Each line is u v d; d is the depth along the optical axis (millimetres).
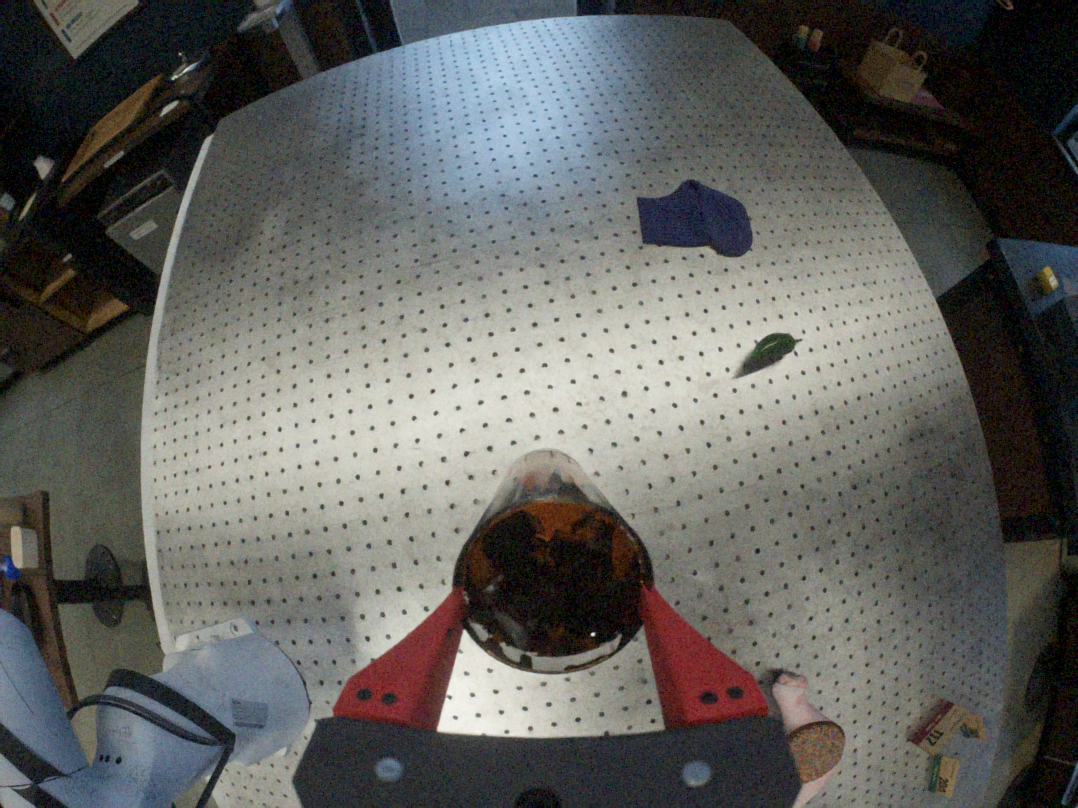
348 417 455
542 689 373
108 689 172
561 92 594
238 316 500
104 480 1326
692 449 434
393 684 93
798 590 387
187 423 461
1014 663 914
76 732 894
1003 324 476
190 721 209
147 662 1100
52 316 1168
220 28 842
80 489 1314
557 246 513
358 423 453
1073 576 888
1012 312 439
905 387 442
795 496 415
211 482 438
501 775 61
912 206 1592
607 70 612
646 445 437
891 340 461
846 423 434
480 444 443
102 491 1311
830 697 346
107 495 1306
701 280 487
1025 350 427
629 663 377
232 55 976
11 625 94
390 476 436
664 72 611
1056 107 638
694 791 53
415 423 451
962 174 1653
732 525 411
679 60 626
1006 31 672
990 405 539
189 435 456
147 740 155
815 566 393
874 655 355
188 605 395
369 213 533
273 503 431
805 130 572
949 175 1692
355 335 482
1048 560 1032
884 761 304
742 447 432
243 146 611
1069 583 955
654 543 410
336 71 660
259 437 452
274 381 471
